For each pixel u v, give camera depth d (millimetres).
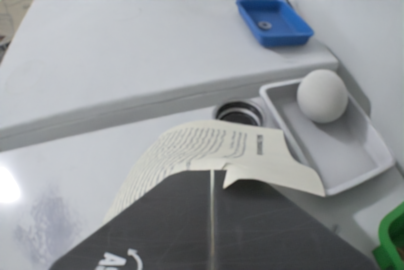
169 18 532
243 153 212
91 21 536
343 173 297
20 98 379
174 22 521
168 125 346
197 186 90
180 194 85
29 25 552
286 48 468
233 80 413
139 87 393
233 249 57
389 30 397
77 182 288
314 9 598
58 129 376
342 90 303
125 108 391
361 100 520
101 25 521
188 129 288
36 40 498
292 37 452
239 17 539
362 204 271
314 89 310
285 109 365
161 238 62
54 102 372
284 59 445
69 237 243
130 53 450
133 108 395
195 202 79
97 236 61
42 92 387
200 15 541
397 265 167
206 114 359
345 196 280
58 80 406
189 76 409
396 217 197
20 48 482
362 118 327
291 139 298
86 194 279
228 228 66
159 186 90
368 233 247
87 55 450
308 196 282
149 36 486
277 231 64
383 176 295
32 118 351
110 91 387
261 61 438
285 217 70
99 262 52
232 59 440
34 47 480
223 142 254
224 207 76
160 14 545
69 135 391
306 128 343
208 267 52
